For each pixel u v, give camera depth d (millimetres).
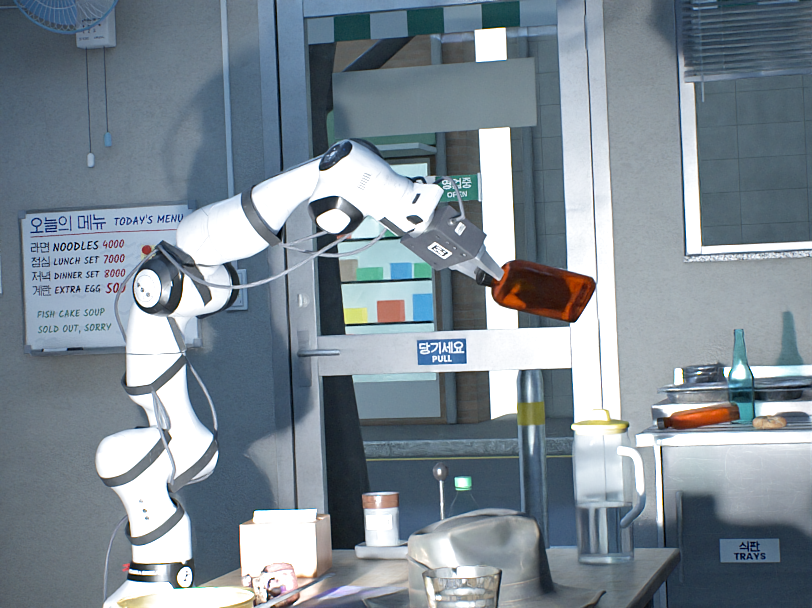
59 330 5959
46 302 5970
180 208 5839
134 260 5884
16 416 6020
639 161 5454
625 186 5466
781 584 4846
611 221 5475
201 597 2278
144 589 3315
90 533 5954
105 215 5909
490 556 2546
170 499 3329
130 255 5888
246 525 2994
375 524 3166
